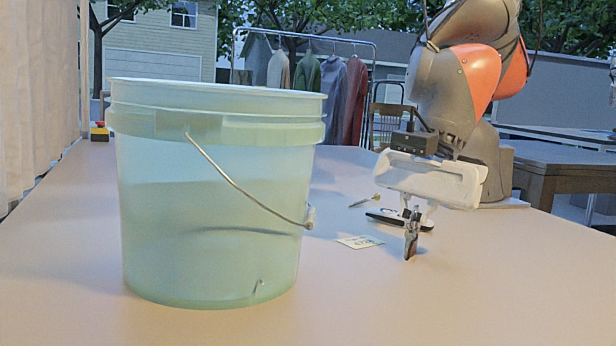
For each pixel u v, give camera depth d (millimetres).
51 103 1386
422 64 822
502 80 1239
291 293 658
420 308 645
